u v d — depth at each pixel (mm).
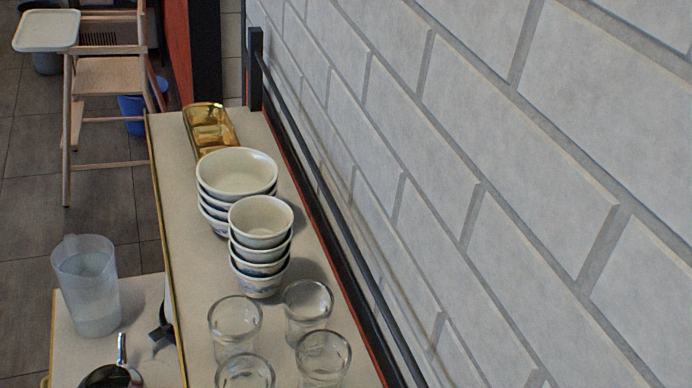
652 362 313
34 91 3553
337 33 719
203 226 857
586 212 346
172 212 875
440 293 541
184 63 2867
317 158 871
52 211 2728
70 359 1145
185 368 667
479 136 445
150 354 1170
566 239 366
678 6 272
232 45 2546
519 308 423
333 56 744
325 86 791
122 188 2905
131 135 3276
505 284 437
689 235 281
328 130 803
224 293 760
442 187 512
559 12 347
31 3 3625
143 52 2436
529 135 388
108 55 4010
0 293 2326
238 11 2462
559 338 384
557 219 371
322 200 873
